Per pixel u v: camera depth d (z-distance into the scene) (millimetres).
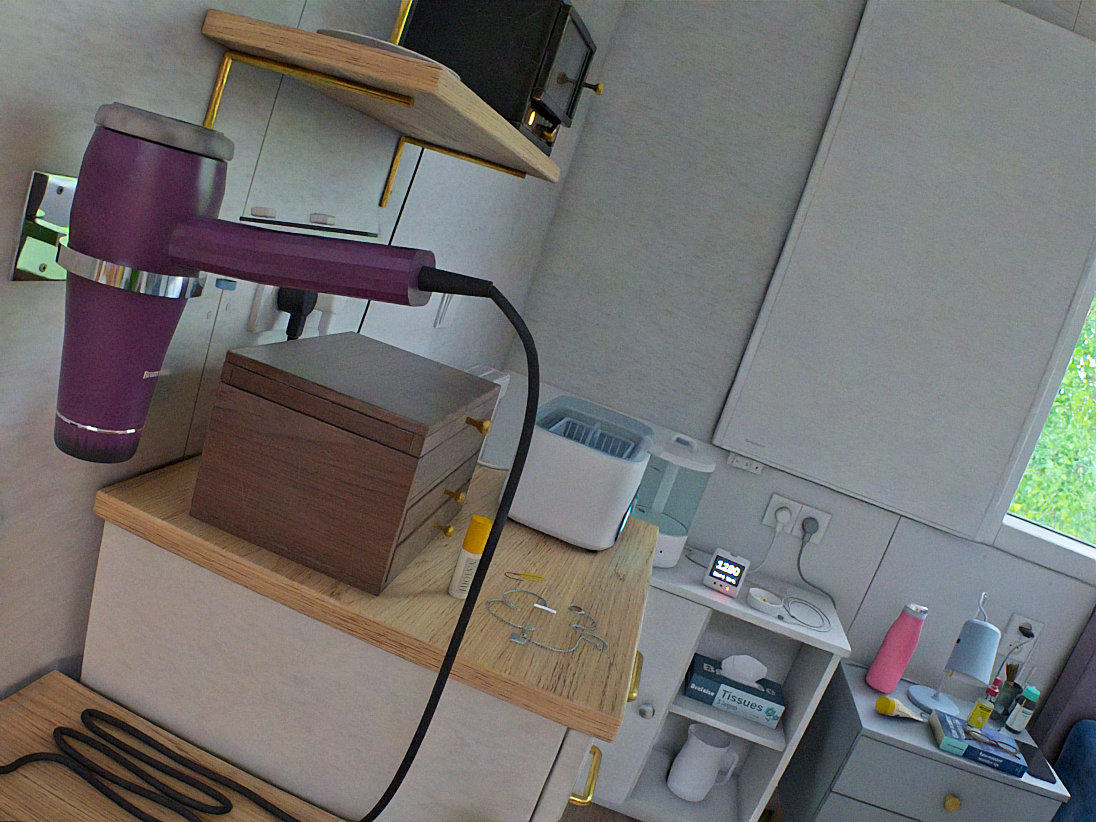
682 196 1886
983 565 1858
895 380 1810
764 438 1891
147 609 615
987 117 1681
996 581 1856
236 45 548
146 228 421
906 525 1884
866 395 1829
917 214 1747
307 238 421
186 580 603
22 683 595
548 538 835
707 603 1683
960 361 1773
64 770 517
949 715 1652
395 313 1153
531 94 785
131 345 448
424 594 626
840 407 1845
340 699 591
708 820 1811
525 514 831
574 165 1926
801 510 1921
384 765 592
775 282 1831
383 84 535
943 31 1671
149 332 452
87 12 435
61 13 417
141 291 429
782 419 1876
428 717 468
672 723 2046
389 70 515
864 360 1818
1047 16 1647
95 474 613
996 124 1679
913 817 1564
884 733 1550
